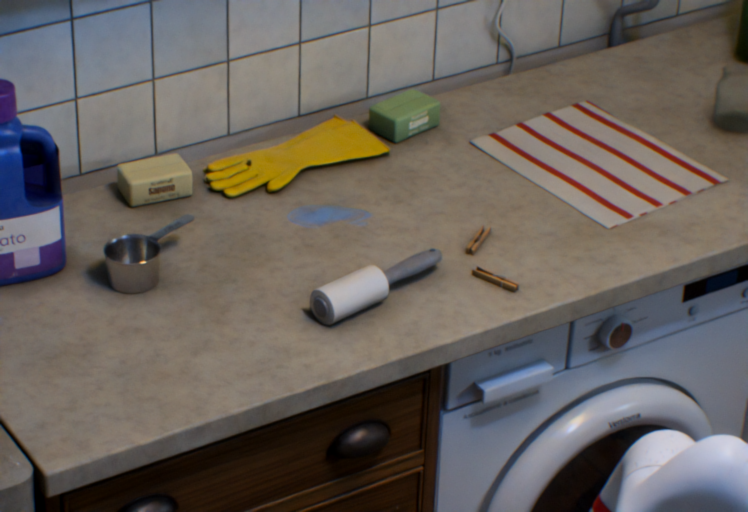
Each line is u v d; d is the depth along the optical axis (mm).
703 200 3027
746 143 3176
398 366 2688
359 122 3231
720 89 3331
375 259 2885
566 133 3197
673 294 2992
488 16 3344
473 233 2945
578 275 2851
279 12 3122
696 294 3018
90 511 2577
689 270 2895
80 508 2566
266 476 2708
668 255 2896
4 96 2681
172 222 2869
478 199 3028
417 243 2922
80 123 3038
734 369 3166
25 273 2818
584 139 3180
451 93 3316
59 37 2944
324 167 3108
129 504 2603
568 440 2977
